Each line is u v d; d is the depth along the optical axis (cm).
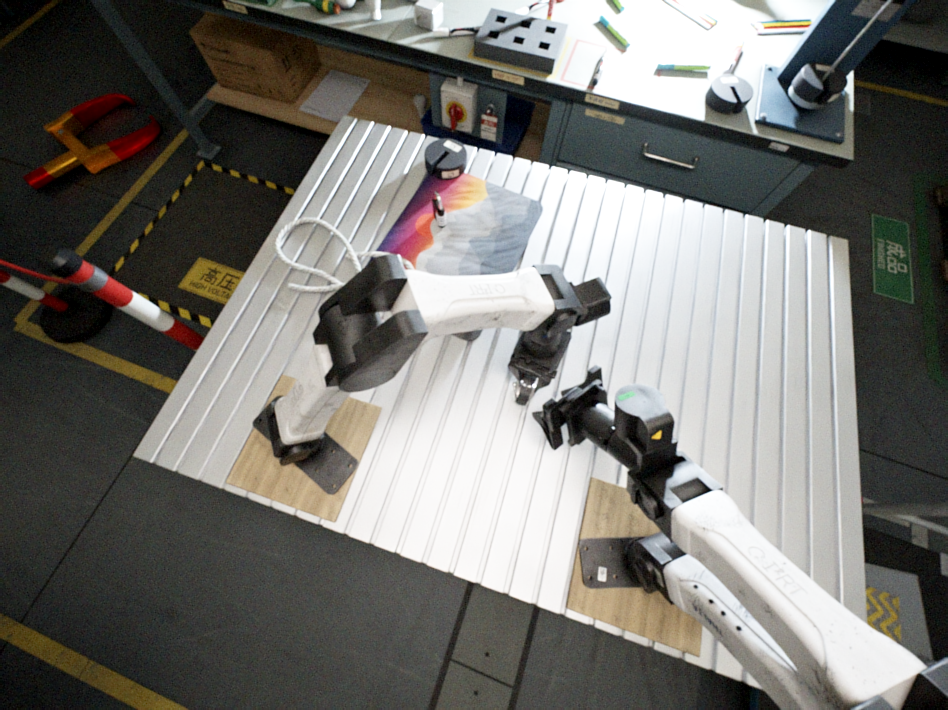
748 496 68.8
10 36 230.2
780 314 82.1
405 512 67.3
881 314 167.9
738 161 106.2
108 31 232.9
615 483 70.5
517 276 46.5
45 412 148.9
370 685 119.2
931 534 136.2
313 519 66.8
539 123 180.4
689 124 99.9
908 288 172.6
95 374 154.6
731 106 96.8
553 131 119.2
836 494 69.5
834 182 195.0
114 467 141.8
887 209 189.0
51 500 137.5
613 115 107.1
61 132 187.9
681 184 118.2
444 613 126.2
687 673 121.0
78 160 189.0
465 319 41.9
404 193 93.1
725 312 82.2
